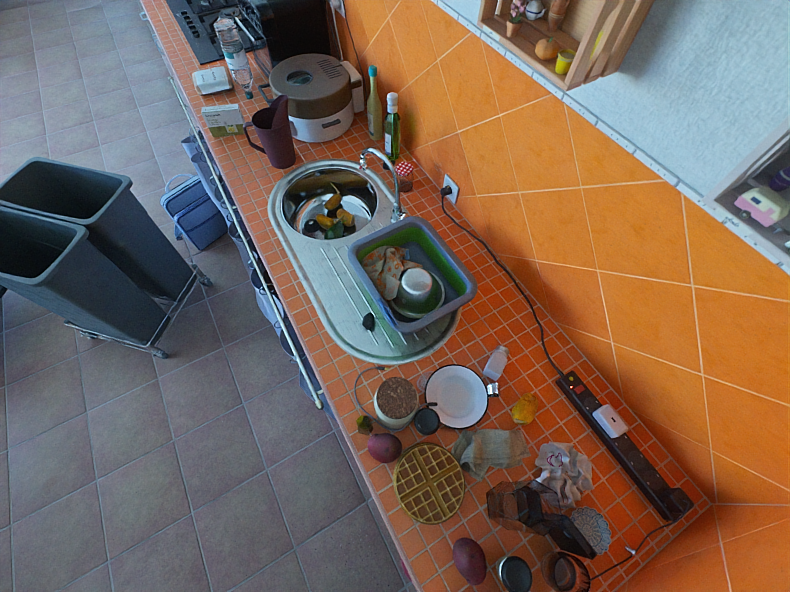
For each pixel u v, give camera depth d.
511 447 0.963
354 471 1.784
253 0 1.472
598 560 0.866
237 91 1.787
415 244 1.296
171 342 2.110
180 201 2.203
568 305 1.082
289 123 1.398
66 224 1.429
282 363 2.054
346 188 1.613
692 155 0.636
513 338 1.149
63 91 3.308
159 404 1.935
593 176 0.818
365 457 0.973
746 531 0.751
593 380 1.084
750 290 0.639
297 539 1.644
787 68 0.492
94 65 3.522
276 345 2.107
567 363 1.109
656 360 0.884
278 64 1.525
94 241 1.600
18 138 2.983
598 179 0.810
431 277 1.124
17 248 1.626
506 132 0.999
